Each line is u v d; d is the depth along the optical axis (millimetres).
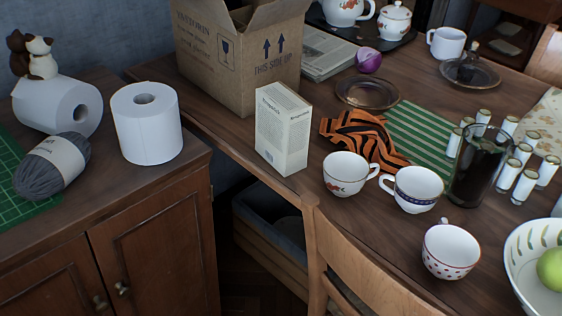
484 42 2626
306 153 909
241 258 1679
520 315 699
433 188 855
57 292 826
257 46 967
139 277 970
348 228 817
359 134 966
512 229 830
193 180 937
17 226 754
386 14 1322
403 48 1344
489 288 734
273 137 884
